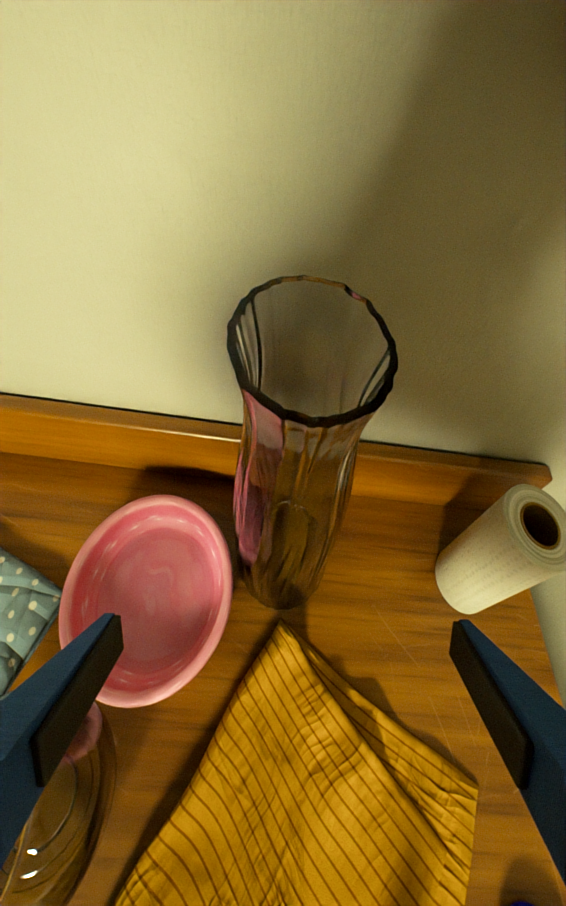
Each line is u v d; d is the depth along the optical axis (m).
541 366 0.224
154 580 0.265
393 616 0.282
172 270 0.188
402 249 0.174
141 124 0.142
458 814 0.222
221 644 0.257
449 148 0.142
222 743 0.216
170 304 0.204
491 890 0.211
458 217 0.161
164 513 0.281
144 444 0.284
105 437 0.280
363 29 0.119
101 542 0.258
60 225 0.173
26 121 0.143
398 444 0.294
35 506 0.289
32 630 0.239
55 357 0.240
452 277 0.183
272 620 0.269
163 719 0.231
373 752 0.227
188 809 0.200
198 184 0.157
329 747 0.230
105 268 0.189
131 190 0.160
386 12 0.116
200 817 0.204
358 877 0.205
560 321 0.199
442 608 0.289
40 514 0.286
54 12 0.121
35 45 0.127
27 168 0.156
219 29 0.121
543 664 0.277
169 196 0.161
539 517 0.229
